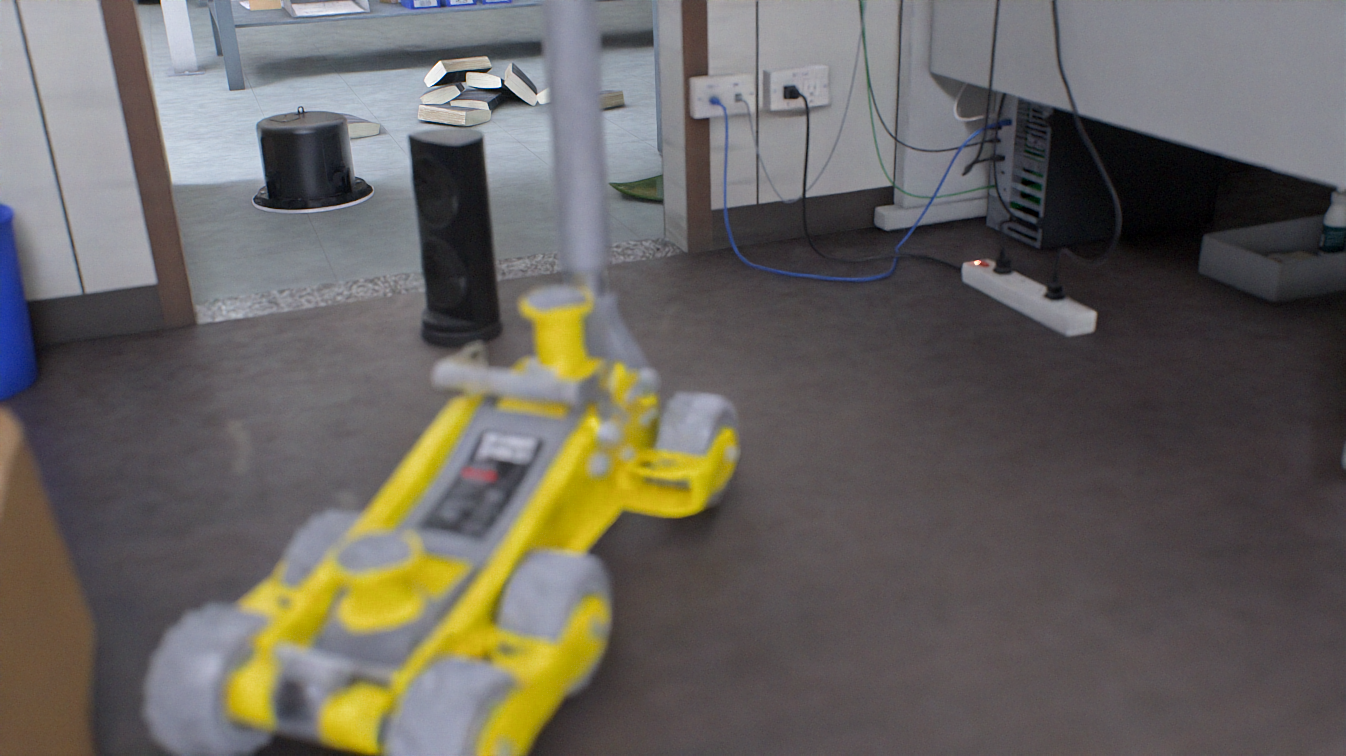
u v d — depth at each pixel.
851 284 2.273
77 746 0.932
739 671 1.242
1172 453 1.637
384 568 1.099
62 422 1.829
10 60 1.949
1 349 1.884
